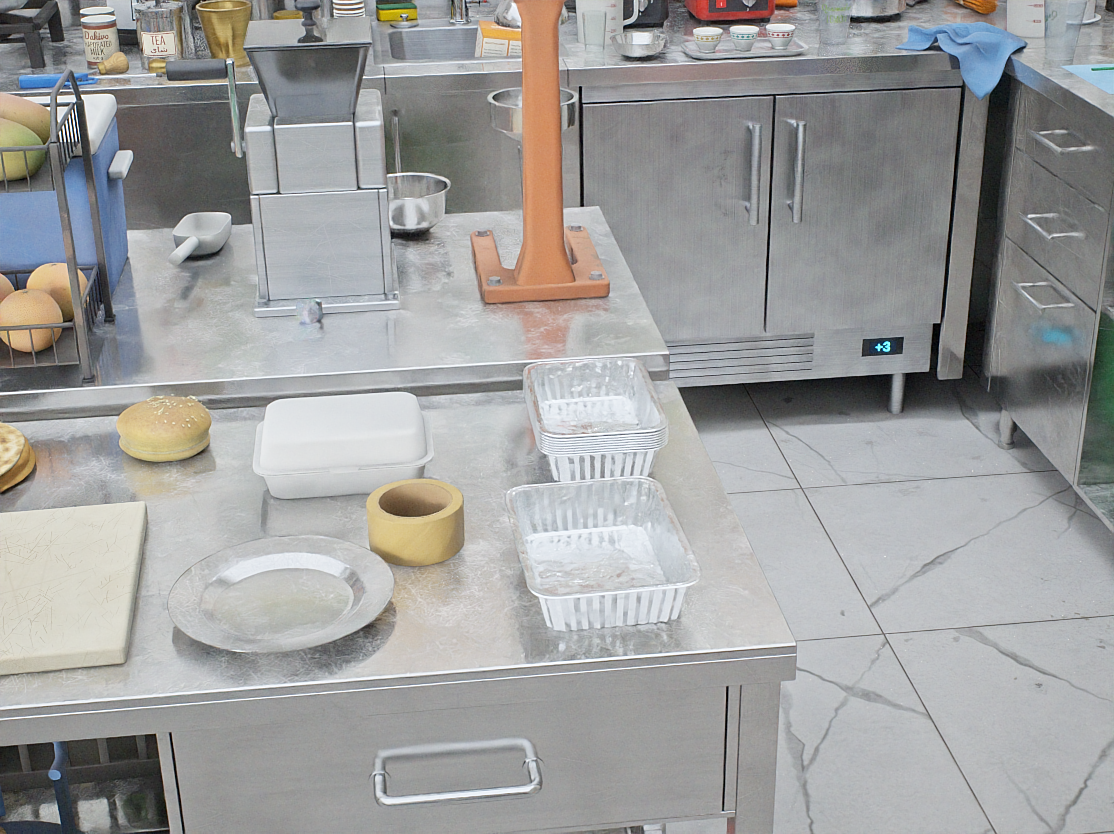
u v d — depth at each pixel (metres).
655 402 1.777
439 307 2.150
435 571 1.587
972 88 3.470
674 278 3.650
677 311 3.684
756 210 3.541
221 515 1.698
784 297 3.702
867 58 3.461
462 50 3.797
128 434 1.798
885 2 3.731
